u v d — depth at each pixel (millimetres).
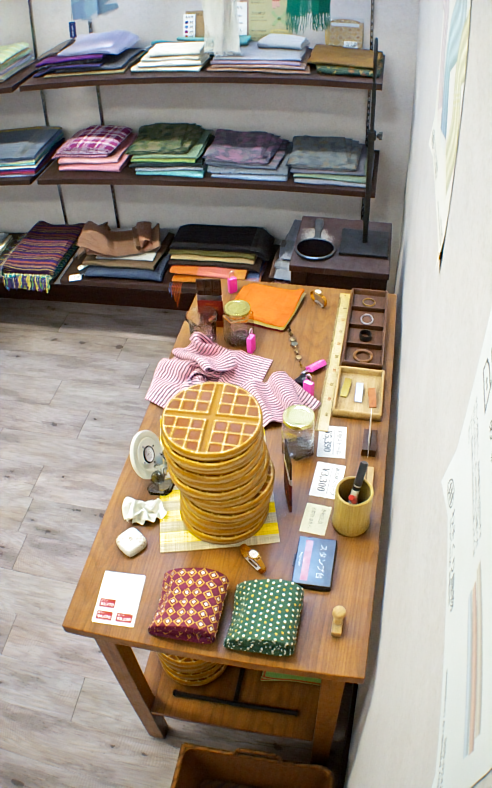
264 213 2642
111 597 1202
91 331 2967
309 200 2565
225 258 2532
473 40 596
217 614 1133
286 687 1573
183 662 1438
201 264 2535
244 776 1541
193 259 2541
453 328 663
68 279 2591
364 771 981
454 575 472
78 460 2429
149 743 1686
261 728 1496
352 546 1274
